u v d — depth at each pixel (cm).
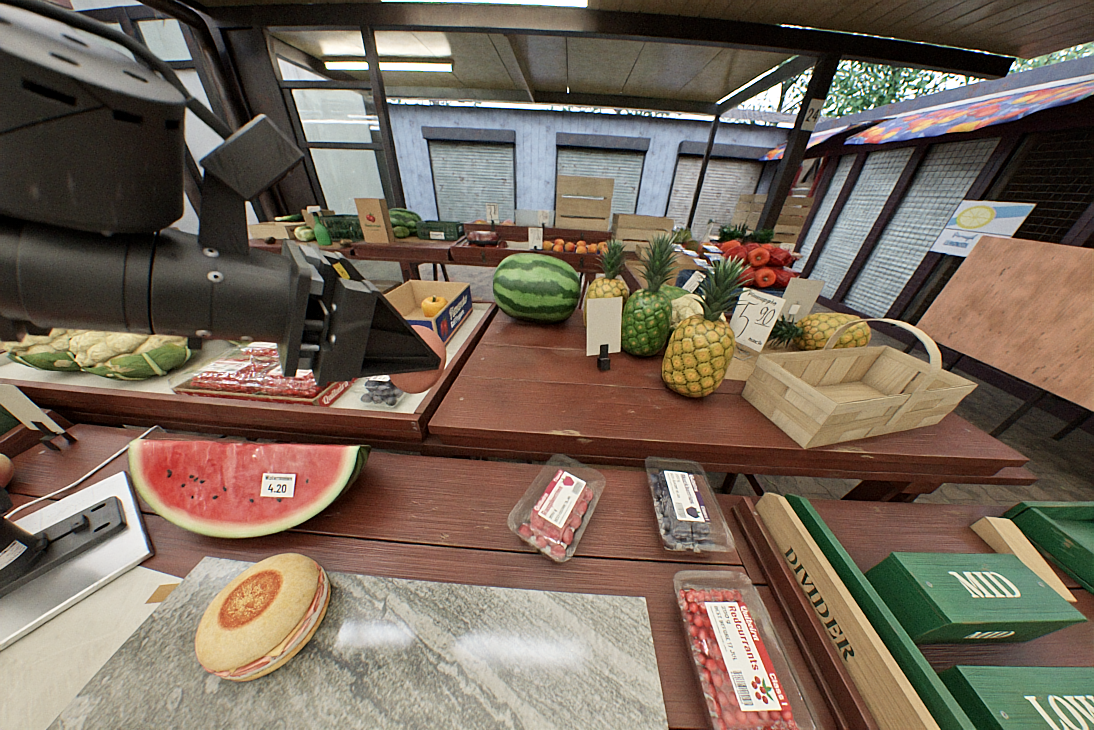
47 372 54.0
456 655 27.0
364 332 18.2
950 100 276.9
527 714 24.0
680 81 257.0
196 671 24.2
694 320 50.5
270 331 17.1
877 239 351.4
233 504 33.3
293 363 16.9
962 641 31.5
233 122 188.5
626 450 49.0
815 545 34.0
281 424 47.8
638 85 273.7
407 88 307.1
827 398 42.1
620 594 32.5
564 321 86.8
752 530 41.7
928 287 297.7
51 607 25.9
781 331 73.8
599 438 46.3
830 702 27.3
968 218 261.5
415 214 207.9
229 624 23.3
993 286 184.2
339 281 17.3
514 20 166.4
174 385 53.5
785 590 34.8
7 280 10.0
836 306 399.4
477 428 46.3
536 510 35.4
